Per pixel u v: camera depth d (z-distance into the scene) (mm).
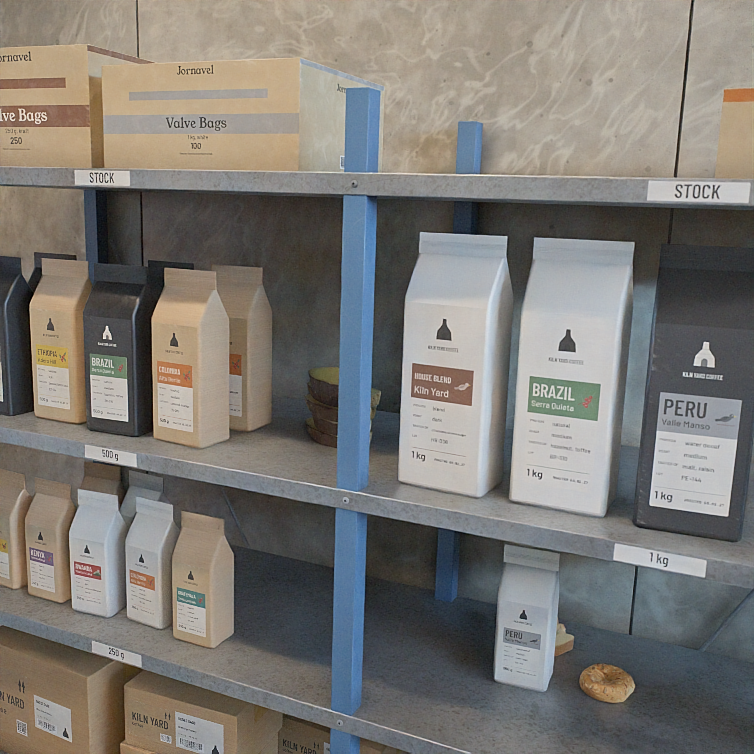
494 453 1267
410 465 1278
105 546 1573
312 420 1561
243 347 1524
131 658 1496
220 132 1302
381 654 1508
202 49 1800
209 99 1300
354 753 1352
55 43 1959
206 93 1300
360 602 1305
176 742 1560
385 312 1726
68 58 1431
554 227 1556
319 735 1675
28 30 1985
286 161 1266
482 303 1183
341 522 1271
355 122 1155
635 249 1504
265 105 1264
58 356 1551
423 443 1262
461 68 1578
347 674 1312
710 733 1310
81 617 1604
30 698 1695
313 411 1498
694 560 1062
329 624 1609
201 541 1499
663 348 1092
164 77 1325
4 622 1621
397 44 1622
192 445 1442
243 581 1779
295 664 1466
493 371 1222
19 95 1481
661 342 1091
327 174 1183
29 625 1593
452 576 1705
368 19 1637
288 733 1711
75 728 1645
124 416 1491
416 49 1608
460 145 1550
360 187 1166
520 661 1406
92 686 1621
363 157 1159
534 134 1543
